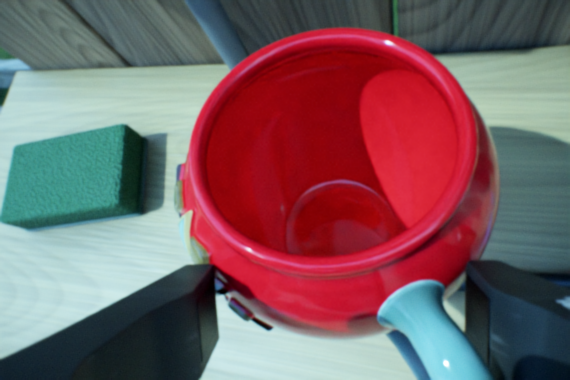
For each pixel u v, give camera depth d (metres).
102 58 0.391
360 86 0.180
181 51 0.360
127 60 0.388
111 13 0.327
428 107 0.166
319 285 0.113
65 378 0.075
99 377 0.085
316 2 0.281
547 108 0.271
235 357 0.276
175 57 0.370
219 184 0.179
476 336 0.113
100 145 0.328
